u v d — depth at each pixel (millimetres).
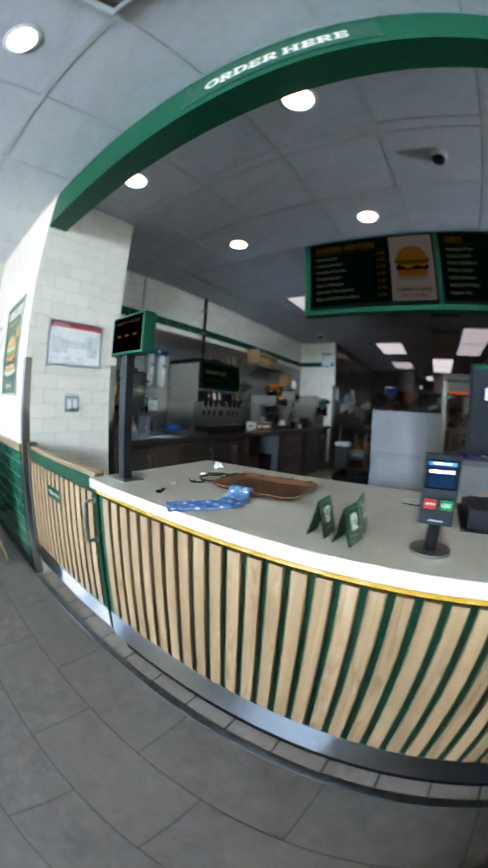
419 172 1340
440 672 485
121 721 806
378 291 2232
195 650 933
